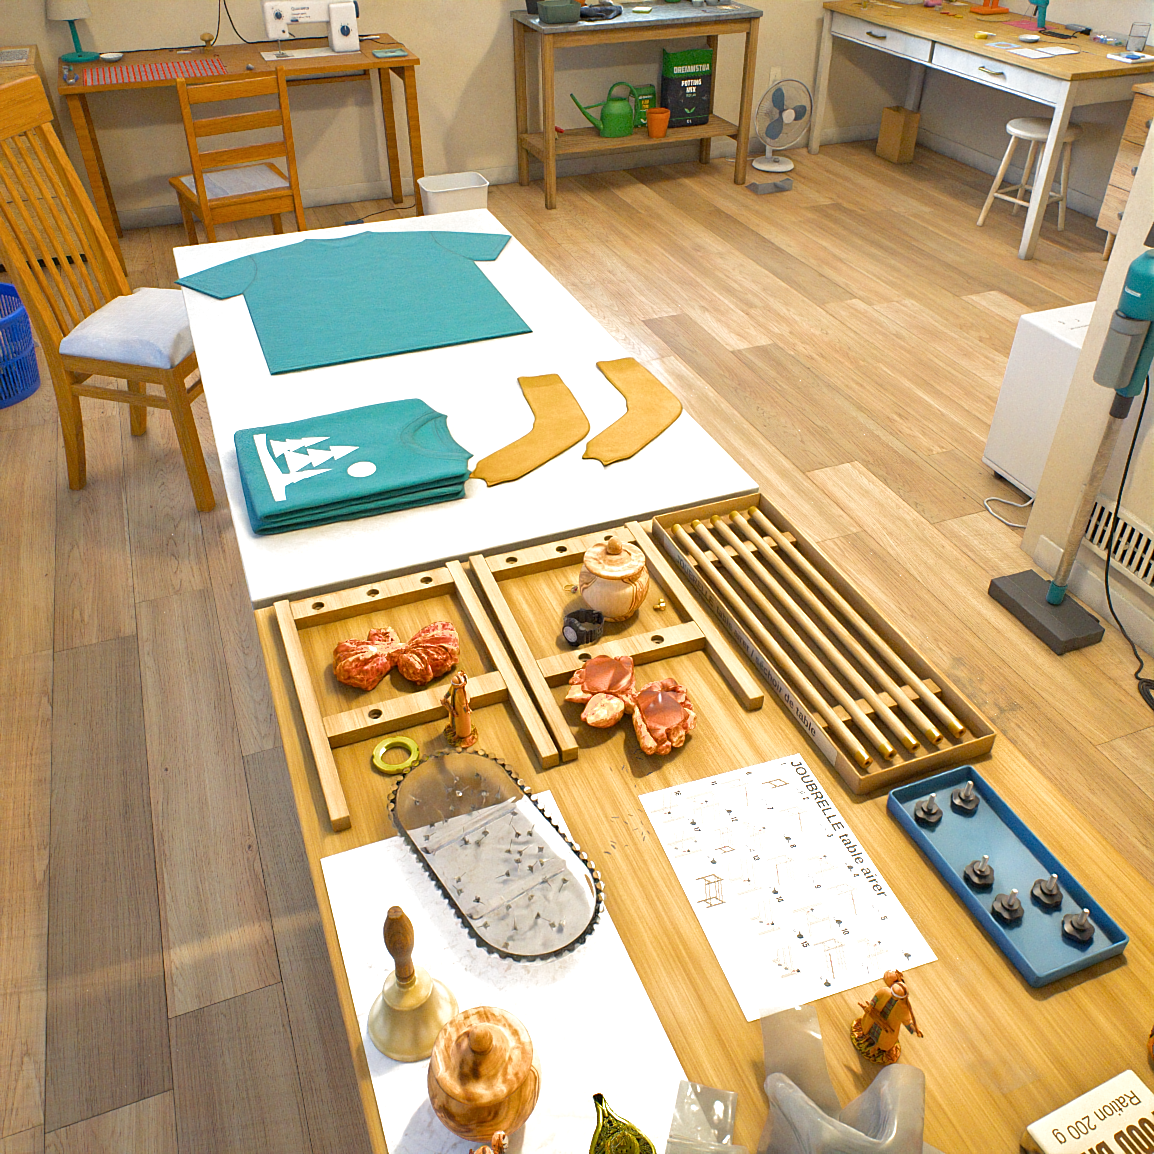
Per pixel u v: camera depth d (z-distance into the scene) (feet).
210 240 12.564
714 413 11.266
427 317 7.186
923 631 8.367
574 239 15.569
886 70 19.189
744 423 11.089
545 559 4.858
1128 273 6.758
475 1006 3.149
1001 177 15.476
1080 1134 2.761
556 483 5.507
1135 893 3.466
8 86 8.695
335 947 3.317
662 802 3.780
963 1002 3.159
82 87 12.958
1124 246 7.538
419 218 8.865
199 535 9.479
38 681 7.943
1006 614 8.533
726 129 17.274
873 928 3.362
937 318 13.230
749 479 5.530
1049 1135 2.759
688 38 17.520
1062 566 8.177
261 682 7.927
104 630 8.420
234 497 5.411
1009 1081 2.967
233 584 8.897
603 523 5.230
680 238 15.587
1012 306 13.523
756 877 3.520
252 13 15.015
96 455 10.615
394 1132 2.856
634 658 4.340
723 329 12.994
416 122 14.704
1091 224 16.003
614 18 15.595
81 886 6.464
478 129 17.104
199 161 12.007
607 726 4.008
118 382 11.910
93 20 14.373
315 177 16.598
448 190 14.337
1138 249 7.433
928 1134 2.852
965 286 14.064
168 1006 5.831
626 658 4.173
